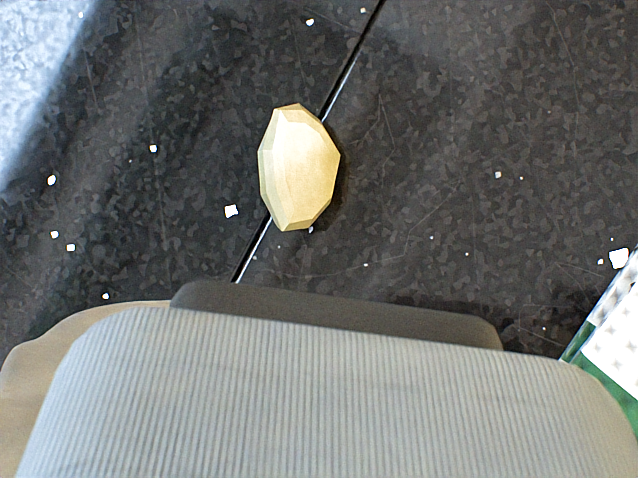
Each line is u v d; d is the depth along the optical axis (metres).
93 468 0.084
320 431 0.091
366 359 0.101
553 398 0.100
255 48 0.422
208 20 0.425
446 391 0.099
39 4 0.435
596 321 0.399
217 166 0.423
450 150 0.410
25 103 0.435
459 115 0.410
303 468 0.087
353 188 0.415
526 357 0.106
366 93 0.415
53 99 0.433
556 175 0.404
